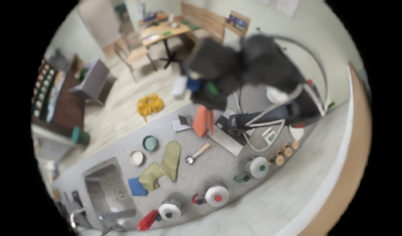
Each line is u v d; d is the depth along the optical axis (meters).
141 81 1.815
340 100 0.401
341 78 0.326
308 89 0.130
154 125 0.598
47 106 0.594
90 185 0.467
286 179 0.359
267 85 0.161
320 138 0.397
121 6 2.773
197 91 0.257
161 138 0.574
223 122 0.581
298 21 0.420
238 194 0.472
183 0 1.634
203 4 1.283
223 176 0.509
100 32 1.937
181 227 0.367
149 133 0.582
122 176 0.485
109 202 0.532
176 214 0.322
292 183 0.301
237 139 0.550
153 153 0.545
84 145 1.359
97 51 1.780
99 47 1.757
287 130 0.589
